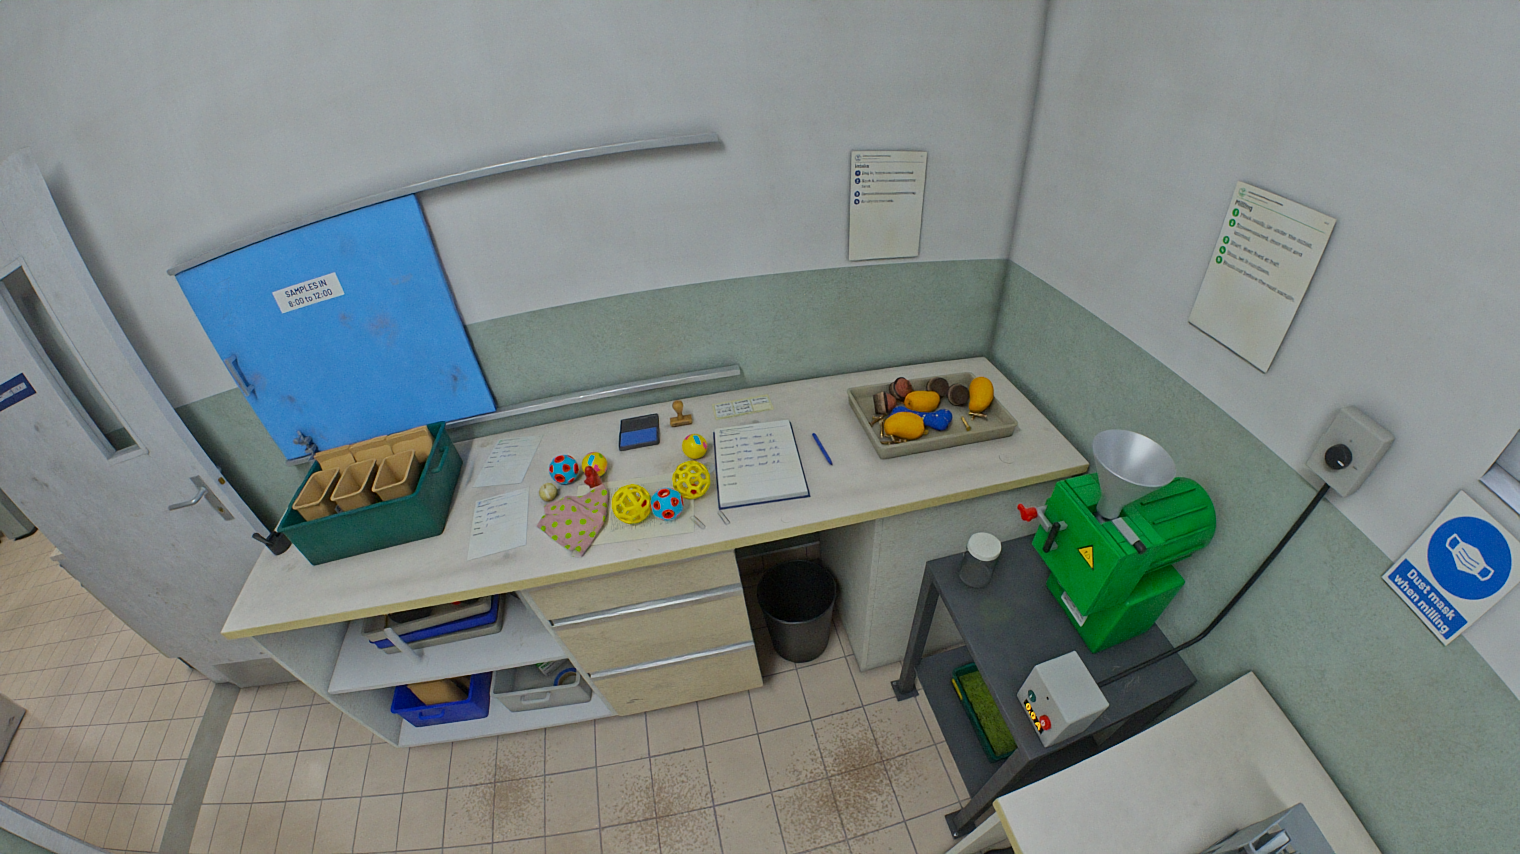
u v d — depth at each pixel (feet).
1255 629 2.959
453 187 3.120
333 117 2.446
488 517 3.723
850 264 4.596
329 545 3.183
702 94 3.299
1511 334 1.305
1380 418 2.000
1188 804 2.373
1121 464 2.845
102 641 4.782
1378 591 2.103
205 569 3.670
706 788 4.905
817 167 3.922
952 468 4.258
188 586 3.688
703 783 4.943
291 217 2.716
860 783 5.004
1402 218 1.649
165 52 1.551
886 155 3.972
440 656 4.123
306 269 2.923
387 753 4.723
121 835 2.931
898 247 4.579
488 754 4.925
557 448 4.384
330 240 2.884
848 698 5.736
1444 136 1.330
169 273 2.362
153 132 1.810
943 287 5.028
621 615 3.989
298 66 2.120
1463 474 1.617
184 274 2.449
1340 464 2.075
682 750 5.202
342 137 2.559
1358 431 2.002
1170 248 3.108
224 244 2.563
